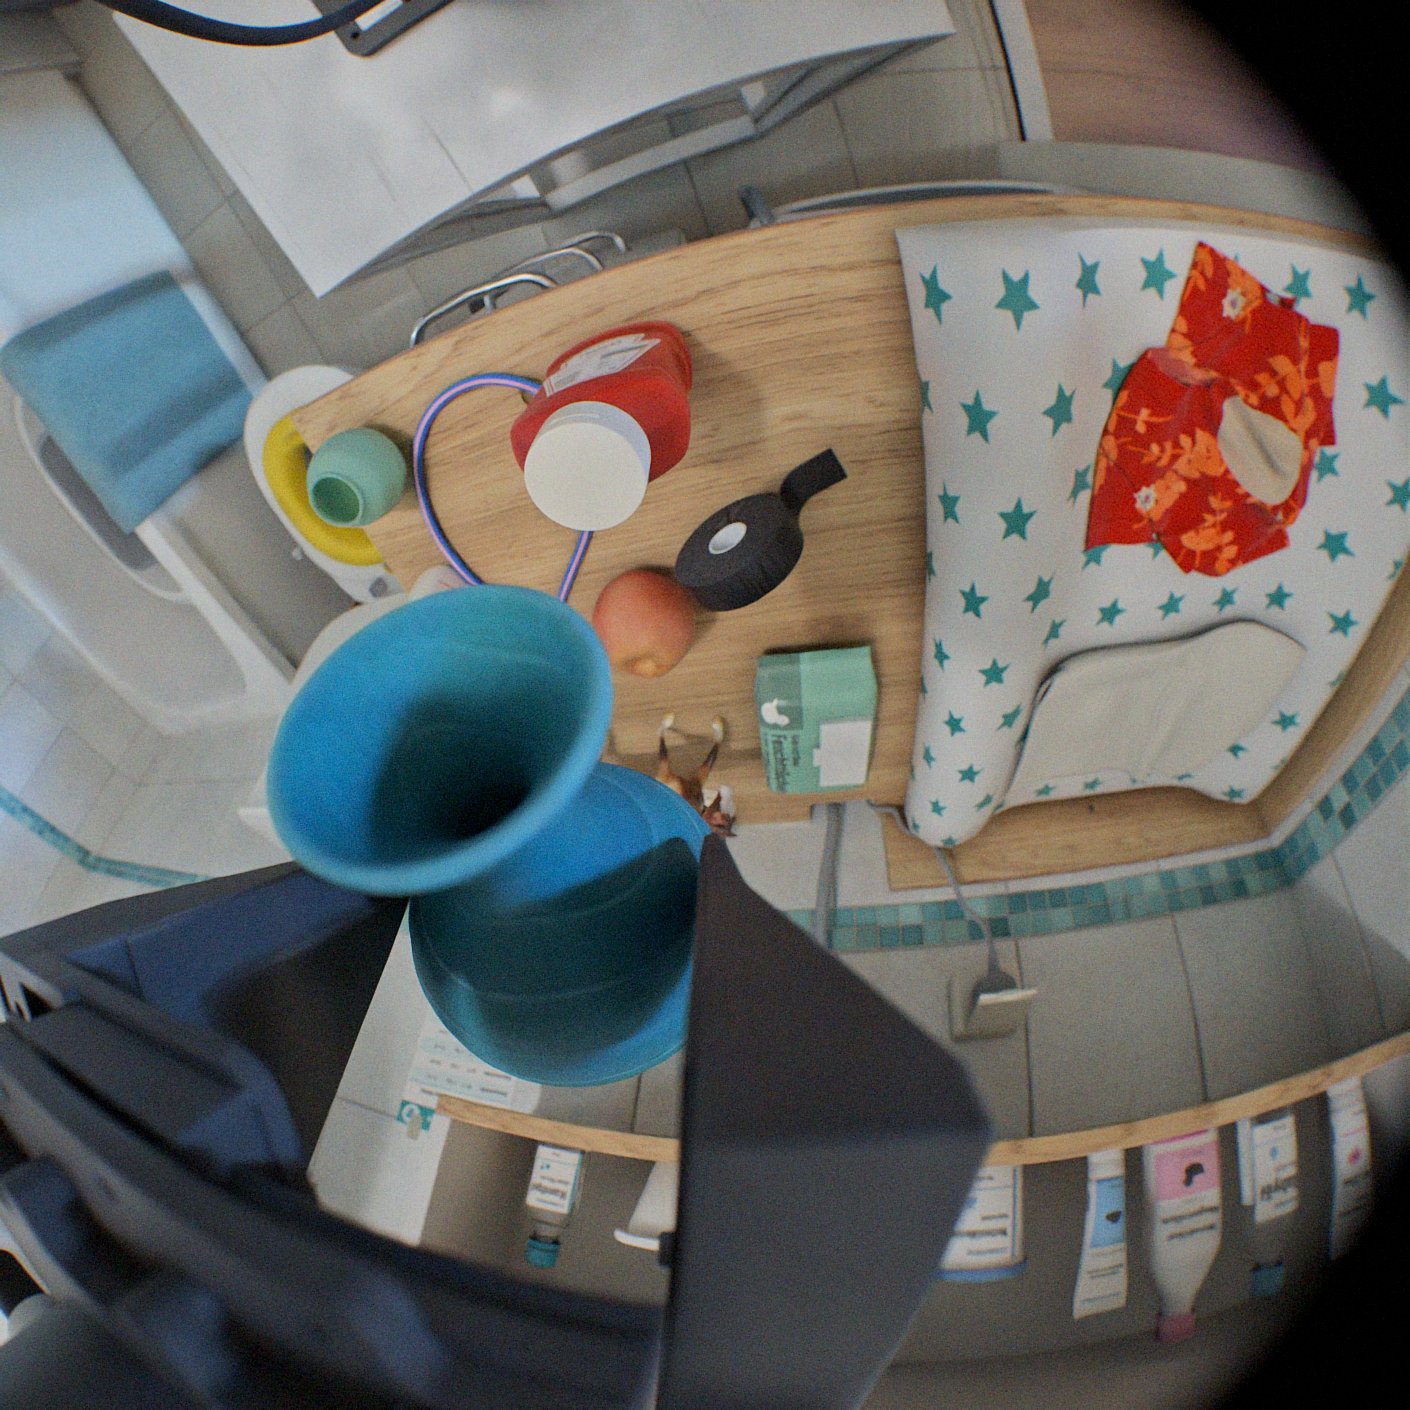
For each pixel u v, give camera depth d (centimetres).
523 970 9.3
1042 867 46.9
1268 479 15.8
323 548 104.8
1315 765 25.2
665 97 20.3
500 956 9.4
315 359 116.6
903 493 32.8
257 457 92.9
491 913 9.2
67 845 126.7
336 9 16.3
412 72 20.5
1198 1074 26.5
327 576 136.4
